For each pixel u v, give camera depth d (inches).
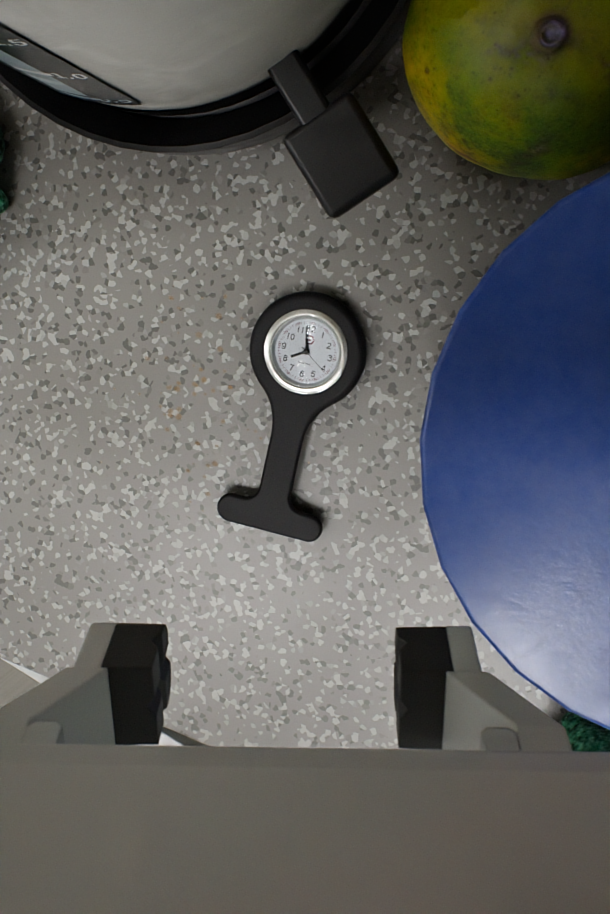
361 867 4.91
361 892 4.77
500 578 10.53
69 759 5.66
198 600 15.26
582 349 9.86
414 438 13.97
